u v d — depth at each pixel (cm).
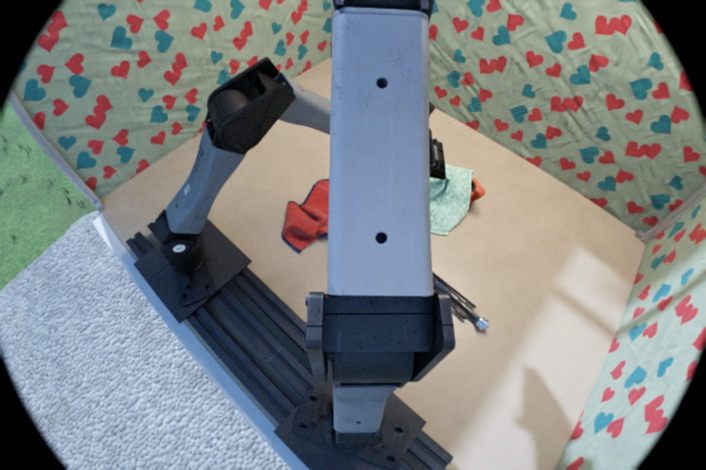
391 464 49.7
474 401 60.1
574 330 67.8
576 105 74.2
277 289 70.7
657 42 52.2
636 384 49.2
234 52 87.3
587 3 58.1
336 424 38.3
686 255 57.7
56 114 60.8
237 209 81.4
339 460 50.6
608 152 75.6
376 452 50.6
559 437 56.5
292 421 53.5
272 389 56.6
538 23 68.1
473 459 54.8
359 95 18.2
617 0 53.0
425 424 57.9
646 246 79.2
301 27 99.7
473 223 81.8
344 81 18.2
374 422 37.7
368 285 17.0
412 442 52.9
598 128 73.8
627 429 43.3
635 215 80.0
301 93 45.8
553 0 62.5
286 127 97.7
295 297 69.9
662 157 66.2
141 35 65.5
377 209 17.9
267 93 41.5
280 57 101.1
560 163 87.2
